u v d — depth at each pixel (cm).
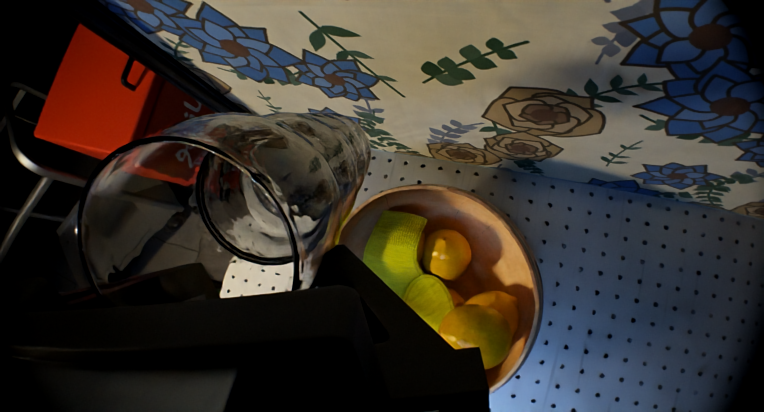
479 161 47.3
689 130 26.0
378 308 6.9
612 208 44.6
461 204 42.1
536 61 23.4
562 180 46.7
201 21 27.6
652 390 39.4
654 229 42.9
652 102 24.0
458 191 35.7
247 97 43.4
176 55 35.1
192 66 37.2
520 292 39.7
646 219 43.3
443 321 32.6
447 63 26.4
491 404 43.5
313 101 40.0
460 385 5.2
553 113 29.9
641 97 23.9
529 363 43.5
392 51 26.5
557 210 46.1
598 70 22.4
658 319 40.9
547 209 46.4
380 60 28.2
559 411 41.5
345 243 42.9
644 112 25.6
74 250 160.8
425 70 28.1
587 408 40.9
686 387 38.4
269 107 45.3
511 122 33.6
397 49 26.1
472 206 41.3
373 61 28.6
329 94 37.1
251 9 24.8
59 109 82.0
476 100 31.0
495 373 37.1
